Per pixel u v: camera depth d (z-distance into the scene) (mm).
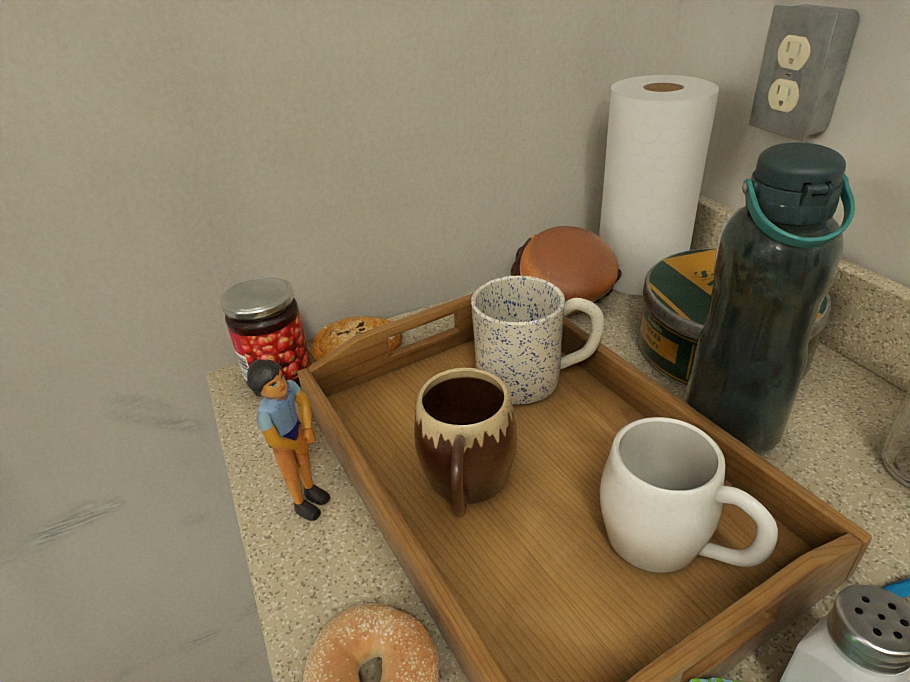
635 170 673
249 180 629
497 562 452
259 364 433
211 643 956
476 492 483
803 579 373
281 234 672
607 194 723
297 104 611
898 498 488
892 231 588
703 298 603
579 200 824
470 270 805
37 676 841
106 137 556
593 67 731
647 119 639
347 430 527
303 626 431
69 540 753
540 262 678
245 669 1024
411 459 542
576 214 834
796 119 605
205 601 905
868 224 608
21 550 732
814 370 620
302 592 452
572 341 632
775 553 445
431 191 723
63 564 767
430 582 403
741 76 690
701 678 363
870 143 583
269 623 434
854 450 531
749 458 473
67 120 538
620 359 582
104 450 712
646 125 642
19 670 822
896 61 542
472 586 438
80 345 640
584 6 688
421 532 478
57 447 686
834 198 404
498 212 778
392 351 642
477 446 454
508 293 610
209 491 806
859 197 608
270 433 441
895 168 569
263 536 495
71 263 597
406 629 398
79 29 510
